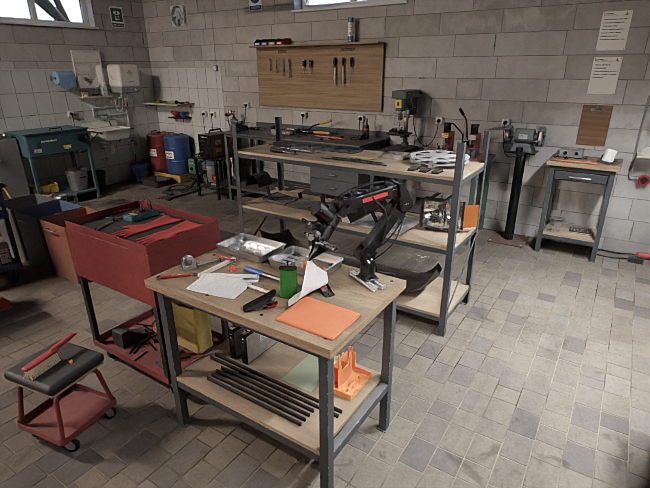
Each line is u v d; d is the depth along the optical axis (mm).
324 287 1818
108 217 2493
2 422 2247
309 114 5629
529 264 3978
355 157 3126
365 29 4889
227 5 5791
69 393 2307
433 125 4812
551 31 3970
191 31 6264
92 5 6045
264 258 2082
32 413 2156
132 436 2158
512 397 2393
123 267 2183
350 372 2090
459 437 2138
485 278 3722
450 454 2045
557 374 2567
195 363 2224
